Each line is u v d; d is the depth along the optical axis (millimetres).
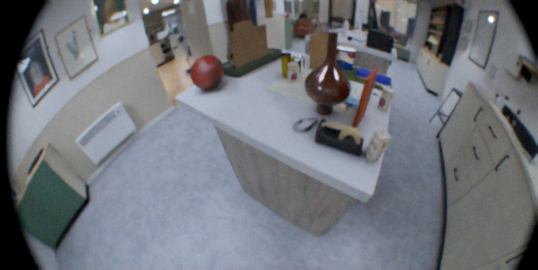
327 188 480
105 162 1336
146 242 829
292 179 577
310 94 506
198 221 1005
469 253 306
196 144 1569
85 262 467
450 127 1110
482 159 510
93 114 1058
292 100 670
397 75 2805
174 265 747
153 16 3527
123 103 1393
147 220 964
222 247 880
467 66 1098
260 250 872
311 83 490
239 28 718
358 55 943
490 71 583
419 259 641
